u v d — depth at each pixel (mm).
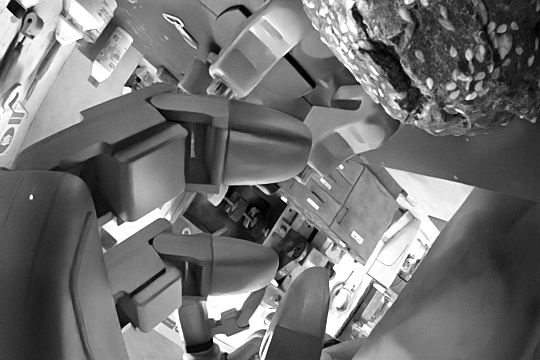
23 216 54
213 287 140
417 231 3620
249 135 105
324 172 236
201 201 3290
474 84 84
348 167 3043
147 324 121
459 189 2260
